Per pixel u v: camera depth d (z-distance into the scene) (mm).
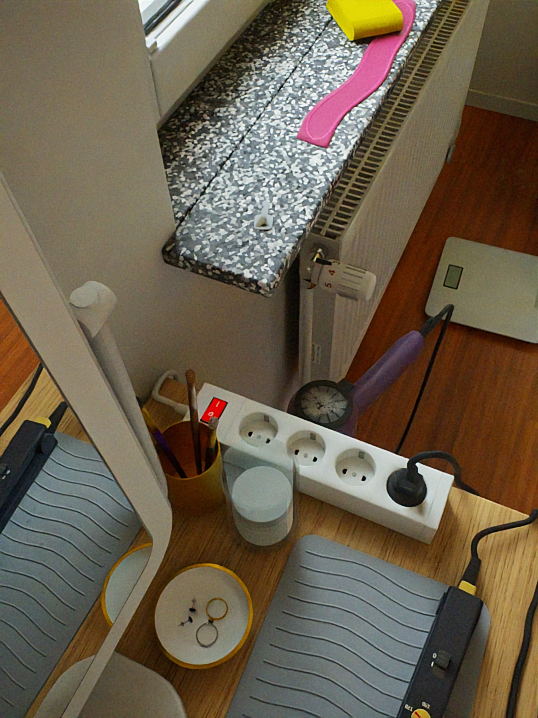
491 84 2198
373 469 661
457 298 1765
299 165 748
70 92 476
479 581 623
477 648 588
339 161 750
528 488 1482
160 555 539
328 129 781
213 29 797
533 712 560
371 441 1557
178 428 631
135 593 515
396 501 626
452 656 550
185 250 677
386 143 1097
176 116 804
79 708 483
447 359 1684
